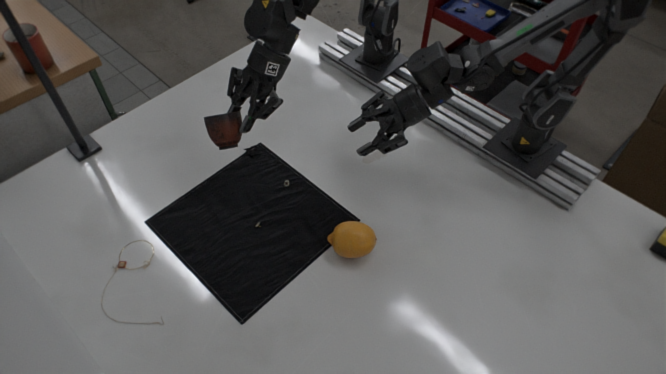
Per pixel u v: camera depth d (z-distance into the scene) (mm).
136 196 1117
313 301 959
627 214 1083
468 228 1061
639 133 1359
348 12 3011
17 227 1067
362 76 1343
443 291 971
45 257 1021
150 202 1107
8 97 1207
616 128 2396
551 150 1137
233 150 1203
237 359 890
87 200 1111
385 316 940
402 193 1120
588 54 911
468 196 1114
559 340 910
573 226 1064
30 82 1241
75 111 1357
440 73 935
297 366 882
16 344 423
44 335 589
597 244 1036
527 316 939
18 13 1426
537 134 1072
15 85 1234
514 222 1071
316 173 1157
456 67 925
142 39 2848
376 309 948
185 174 1157
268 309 949
